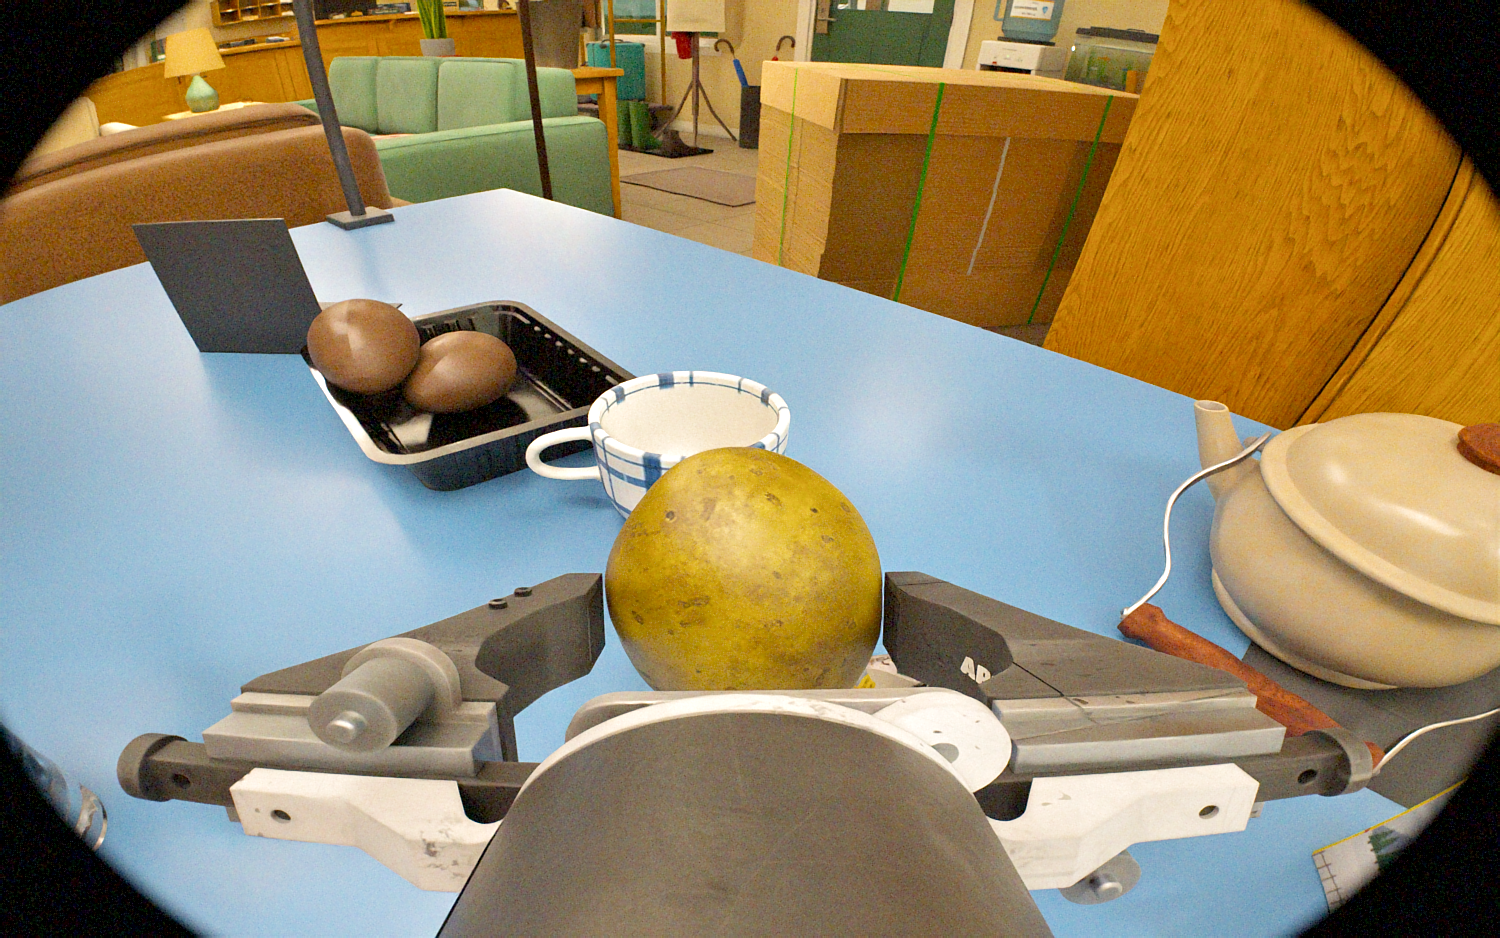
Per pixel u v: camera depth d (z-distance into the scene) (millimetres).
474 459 351
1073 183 1786
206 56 2696
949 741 77
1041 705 99
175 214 836
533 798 66
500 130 1981
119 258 815
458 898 60
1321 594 243
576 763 68
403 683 90
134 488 359
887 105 1514
